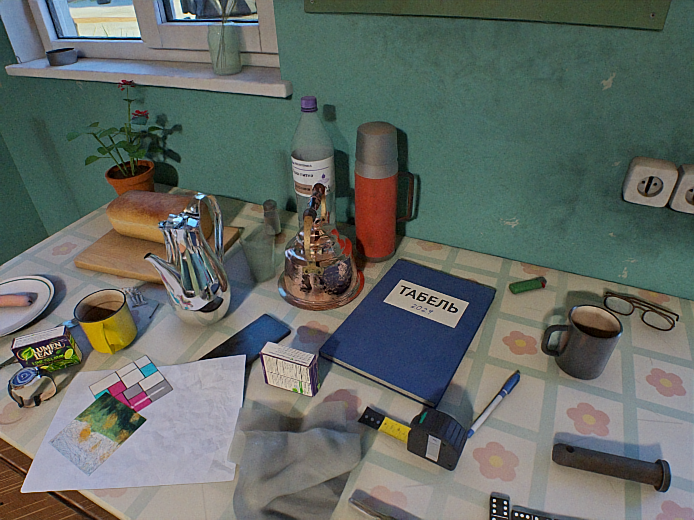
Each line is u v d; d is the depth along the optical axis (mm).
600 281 881
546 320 796
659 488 521
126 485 566
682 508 515
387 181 842
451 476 568
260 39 1024
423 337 751
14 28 1286
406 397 672
